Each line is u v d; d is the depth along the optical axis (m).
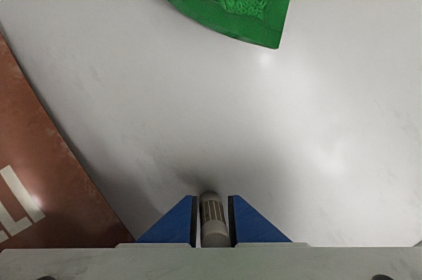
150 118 0.156
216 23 0.136
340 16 0.150
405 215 0.173
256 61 0.153
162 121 0.157
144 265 0.099
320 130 0.161
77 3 0.144
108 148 0.159
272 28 0.144
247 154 0.162
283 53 0.152
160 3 0.145
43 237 0.133
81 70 0.150
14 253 0.104
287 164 0.164
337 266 0.098
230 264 0.099
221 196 0.166
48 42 0.147
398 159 0.166
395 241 0.176
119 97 0.154
